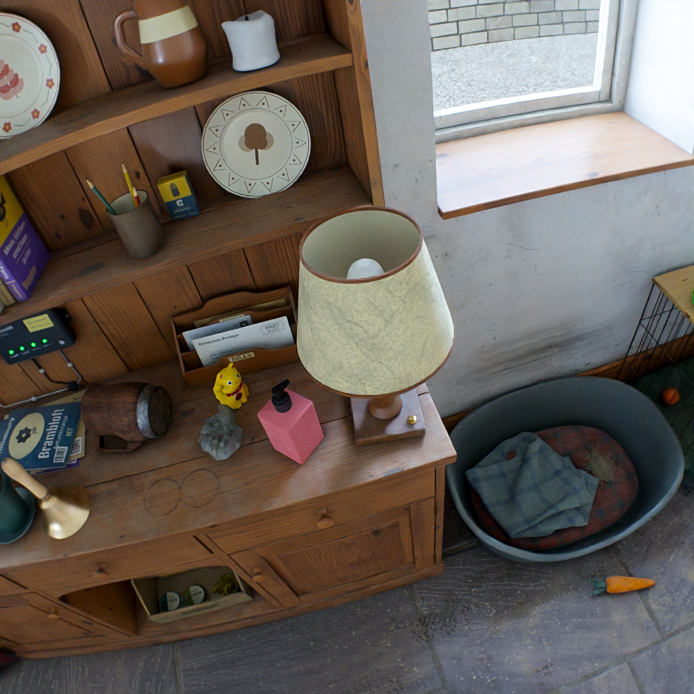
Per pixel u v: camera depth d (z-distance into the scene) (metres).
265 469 0.962
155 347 1.166
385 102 0.922
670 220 1.348
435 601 1.500
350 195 0.866
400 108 0.938
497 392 1.750
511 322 1.492
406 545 1.318
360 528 1.130
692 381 1.819
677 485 1.378
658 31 1.117
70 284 0.816
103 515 0.930
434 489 1.071
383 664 1.384
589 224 1.282
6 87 0.664
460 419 1.785
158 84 0.703
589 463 1.658
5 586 0.981
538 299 1.448
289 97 0.838
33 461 1.022
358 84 0.680
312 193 0.890
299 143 0.878
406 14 0.807
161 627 1.442
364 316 0.667
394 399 0.953
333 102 0.864
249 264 1.071
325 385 0.768
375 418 0.977
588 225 1.283
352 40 0.631
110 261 0.844
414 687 1.320
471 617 1.445
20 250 0.801
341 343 0.702
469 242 1.227
